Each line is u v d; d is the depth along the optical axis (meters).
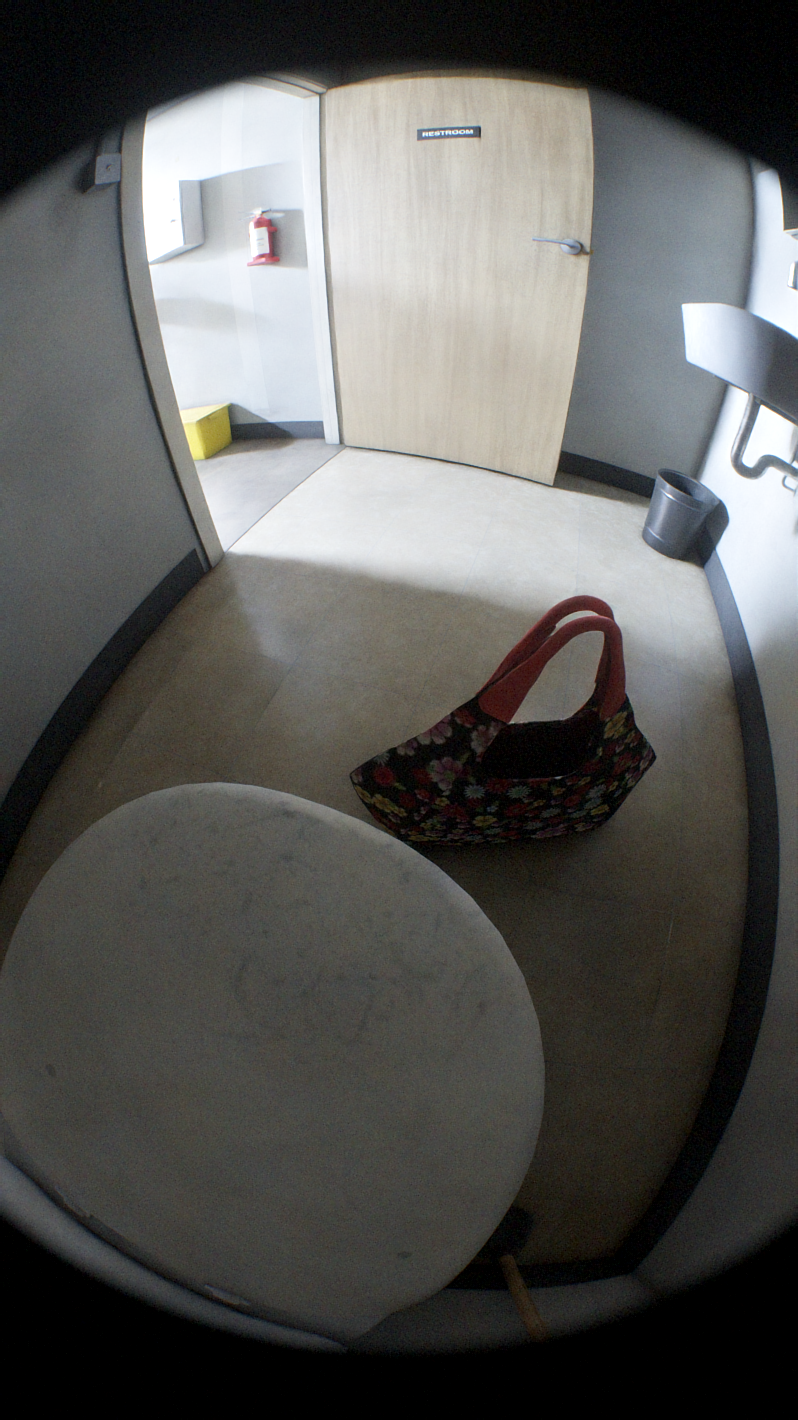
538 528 1.237
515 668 0.370
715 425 1.036
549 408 1.158
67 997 0.164
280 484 1.451
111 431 0.612
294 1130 0.137
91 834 0.239
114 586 0.813
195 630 0.989
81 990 0.169
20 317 0.223
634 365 1.014
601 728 0.437
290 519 1.279
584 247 0.585
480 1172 0.121
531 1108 0.149
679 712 0.833
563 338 0.914
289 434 1.773
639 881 0.630
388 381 1.306
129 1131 0.113
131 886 0.217
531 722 0.551
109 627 0.837
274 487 1.438
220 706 0.853
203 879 0.224
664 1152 0.301
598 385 1.150
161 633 0.989
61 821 0.684
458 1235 0.087
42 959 0.176
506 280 0.803
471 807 0.545
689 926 0.570
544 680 0.884
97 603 0.777
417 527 1.225
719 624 1.008
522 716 0.832
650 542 1.206
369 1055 0.169
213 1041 0.166
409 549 1.156
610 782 0.529
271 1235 0.077
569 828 0.654
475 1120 0.144
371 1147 0.133
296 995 0.187
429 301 0.962
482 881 0.650
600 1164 0.319
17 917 0.542
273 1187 0.107
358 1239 0.083
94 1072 0.135
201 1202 0.087
